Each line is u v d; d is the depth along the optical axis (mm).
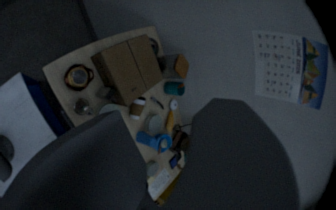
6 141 253
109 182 65
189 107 854
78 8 949
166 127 820
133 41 440
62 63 386
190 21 494
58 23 878
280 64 299
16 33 610
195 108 820
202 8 410
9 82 249
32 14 648
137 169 91
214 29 443
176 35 599
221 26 411
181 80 770
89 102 490
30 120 324
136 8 630
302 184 307
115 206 67
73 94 440
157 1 519
